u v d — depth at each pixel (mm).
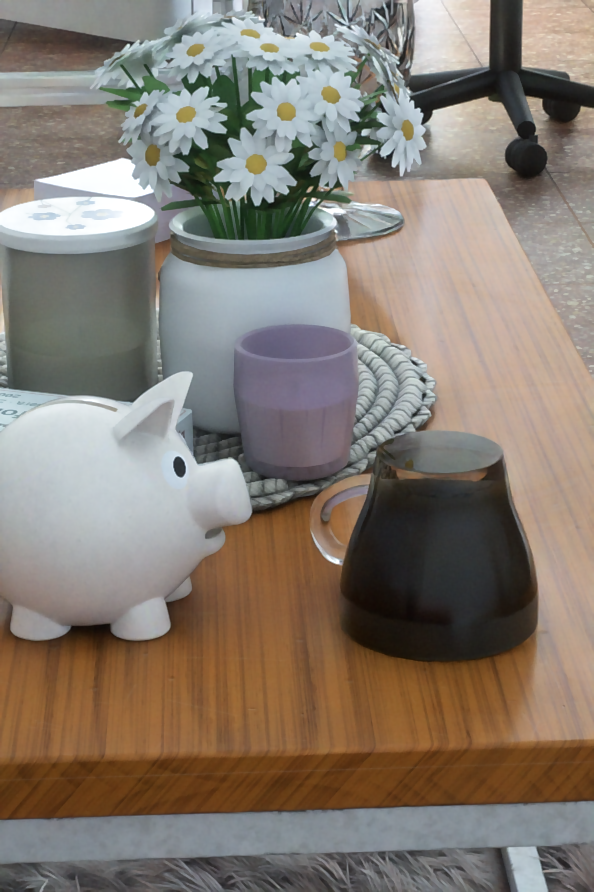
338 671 900
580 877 1462
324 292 1117
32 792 838
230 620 947
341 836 854
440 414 1188
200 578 988
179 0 4313
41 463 905
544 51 4389
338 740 844
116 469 906
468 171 3446
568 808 854
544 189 3332
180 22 1104
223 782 840
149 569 914
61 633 931
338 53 1094
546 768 844
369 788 844
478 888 1475
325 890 1450
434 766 842
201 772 838
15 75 3054
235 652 917
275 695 880
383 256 1484
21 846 849
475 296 1394
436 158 3531
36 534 901
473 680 891
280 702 874
